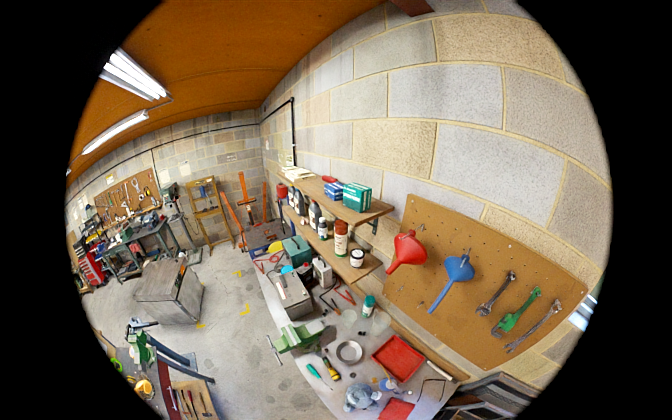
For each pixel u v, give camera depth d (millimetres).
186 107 1163
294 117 1192
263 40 517
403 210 592
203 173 2290
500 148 253
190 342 933
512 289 244
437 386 383
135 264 1374
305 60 826
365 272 706
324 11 344
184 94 814
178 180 1993
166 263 1277
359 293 1016
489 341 281
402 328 720
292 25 431
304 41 612
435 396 329
